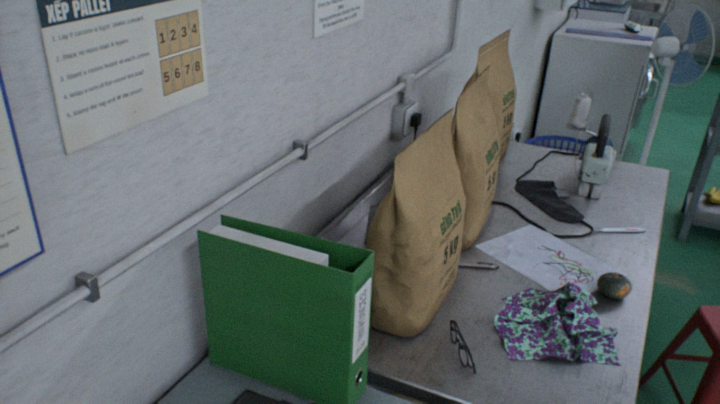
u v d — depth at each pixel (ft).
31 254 2.614
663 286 9.784
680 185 13.077
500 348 4.275
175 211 3.595
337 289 3.299
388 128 6.259
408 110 6.203
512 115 6.884
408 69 6.348
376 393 3.869
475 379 4.004
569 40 12.925
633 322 4.575
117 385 3.520
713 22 21.402
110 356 3.407
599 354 4.246
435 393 3.901
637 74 12.666
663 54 10.253
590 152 6.278
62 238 2.908
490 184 5.379
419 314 4.236
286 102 4.389
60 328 3.035
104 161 3.021
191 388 3.856
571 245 5.509
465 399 3.849
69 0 2.613
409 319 4.237
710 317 6.759
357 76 5.316
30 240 2.592
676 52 10.243
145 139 3.233
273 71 4.144
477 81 5.144
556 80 13.378
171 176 3.488
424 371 4.054
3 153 2.383
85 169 2.928
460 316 4.572
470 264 5.139
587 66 12.997
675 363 8.224
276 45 4.099
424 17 6.387
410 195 3.877
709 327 6.626
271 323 3.628
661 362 7.390
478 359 4.171
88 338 3.222
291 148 4.613
